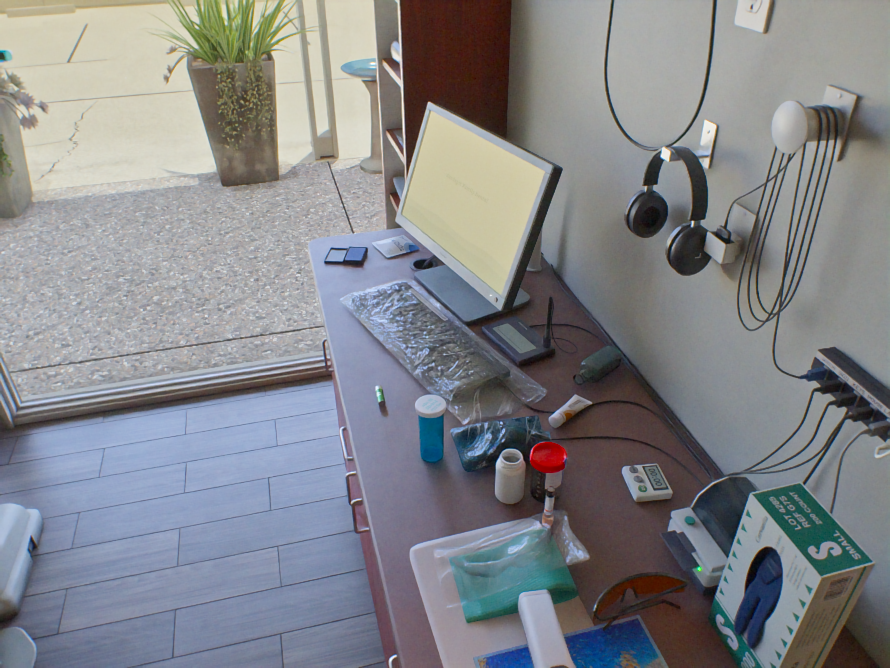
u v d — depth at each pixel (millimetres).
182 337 3108
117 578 2049
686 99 1137
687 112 1140
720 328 1142
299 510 2263
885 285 809
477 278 1514
